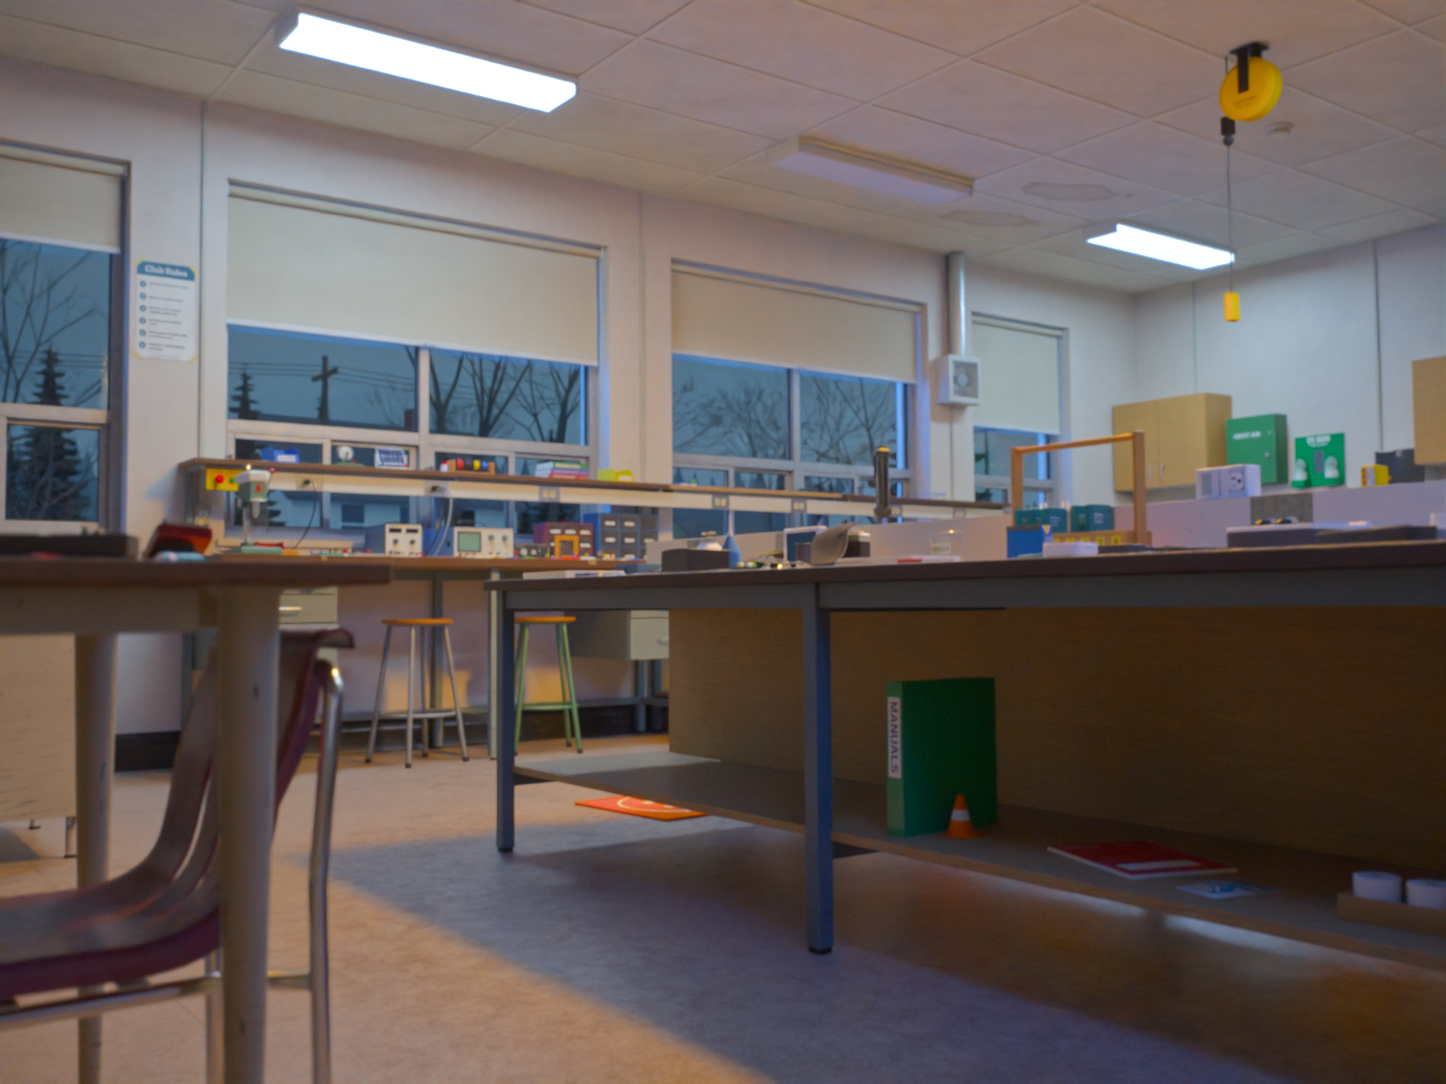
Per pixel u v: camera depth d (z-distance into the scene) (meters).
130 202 5.699
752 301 7.780
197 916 1.315
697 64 5.542
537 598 3.558
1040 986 2.361
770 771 3.524
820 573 2.548
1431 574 1.655
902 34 5.267
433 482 6.181
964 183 7.063
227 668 1.219
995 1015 2.198
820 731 2.599
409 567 5.927
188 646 5.685
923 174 6.888
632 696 7.066
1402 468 8.154
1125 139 6.484
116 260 5.758
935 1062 1.976
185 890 1.427
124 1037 2.119
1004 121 6.229
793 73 5.643
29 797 3.559
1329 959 2.524
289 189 6.104
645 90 5.813
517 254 6.877
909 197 7.126
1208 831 2.517
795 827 2.689
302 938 2.742
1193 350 9.360
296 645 1.371
